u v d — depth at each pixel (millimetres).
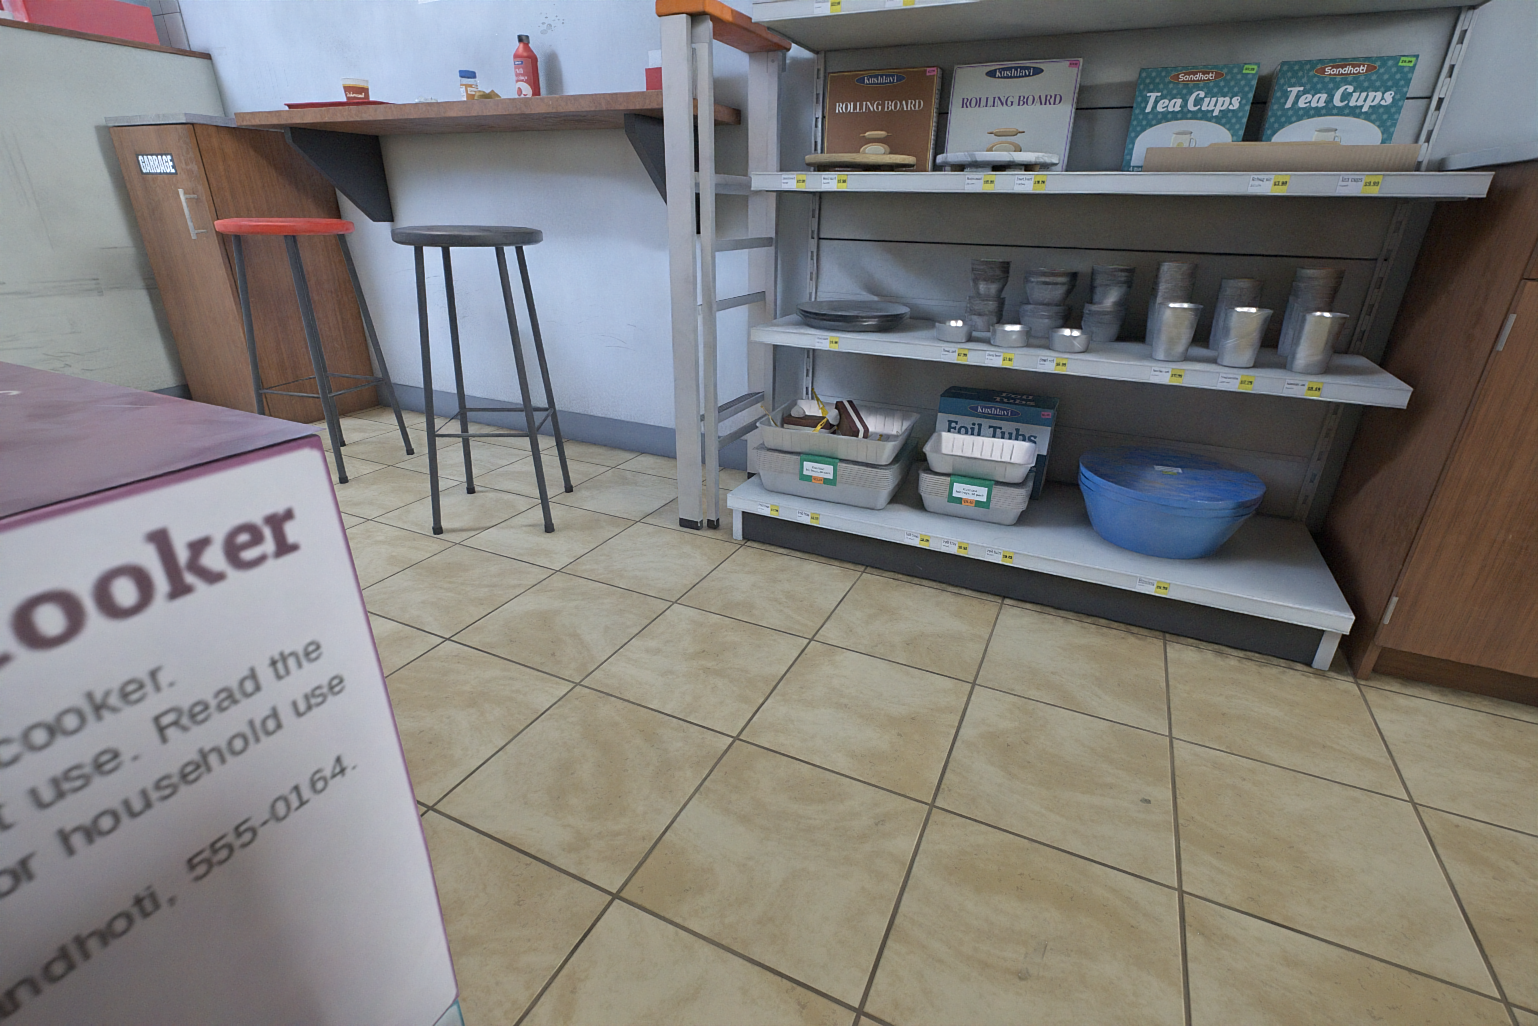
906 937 806
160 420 227
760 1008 732
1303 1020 731
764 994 745
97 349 2428
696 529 1797
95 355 2426
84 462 190
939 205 1689
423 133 2251
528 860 891
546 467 2207
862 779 1027
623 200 2062
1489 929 828
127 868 193
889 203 1735
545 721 1130
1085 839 936
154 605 188
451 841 916
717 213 1954
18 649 164
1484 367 1053
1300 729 1144
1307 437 1540
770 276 1850
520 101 1685
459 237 1482
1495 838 950
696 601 1479
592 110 1615
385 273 2570
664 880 868
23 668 166
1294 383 1235
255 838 224
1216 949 800
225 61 2538
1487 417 1057
